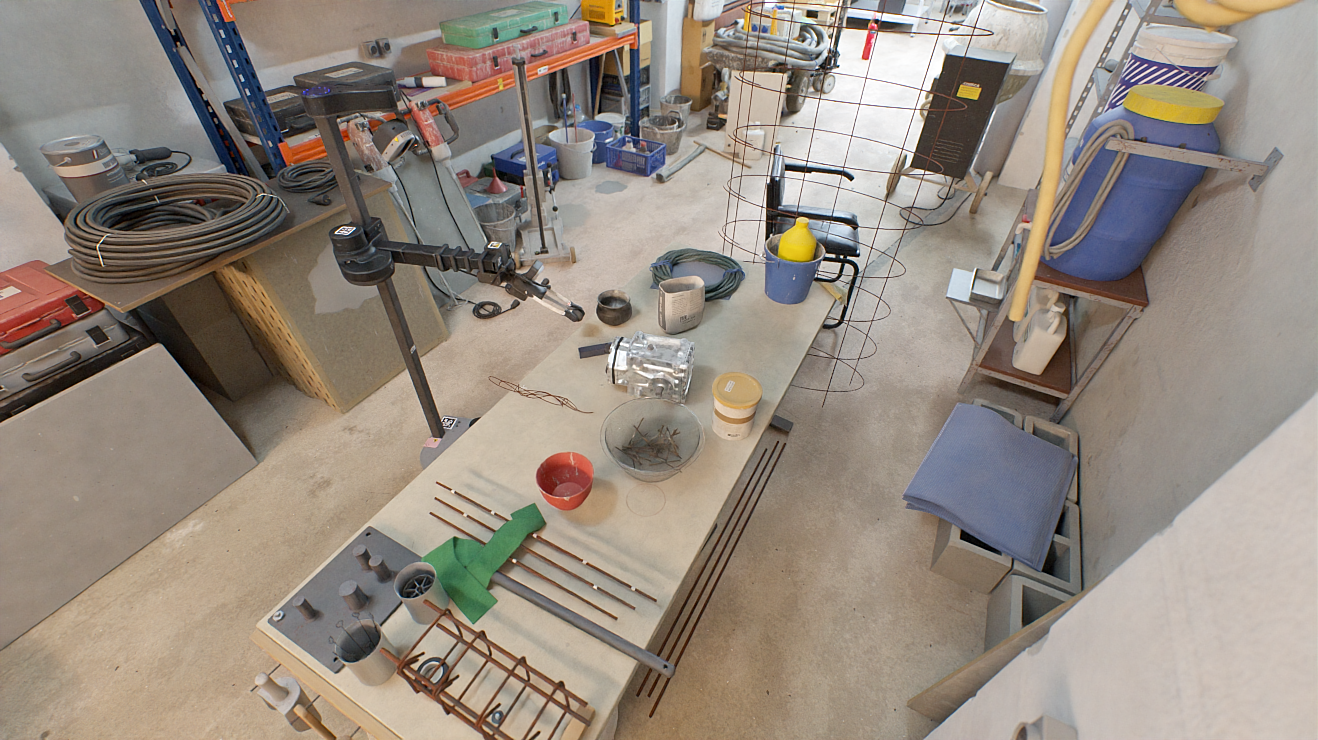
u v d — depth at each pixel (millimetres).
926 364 2834
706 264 2161
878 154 4957
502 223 3336
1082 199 2064
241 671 1690
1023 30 3586
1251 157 1762
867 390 2680
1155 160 1868
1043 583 1777
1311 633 421
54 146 1885
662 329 1830
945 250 3708
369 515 2102
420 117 2838
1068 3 3859
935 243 3775
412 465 2281
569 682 1043
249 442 2349
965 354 2902
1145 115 1877
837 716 1639
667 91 5465
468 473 1395
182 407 1995
